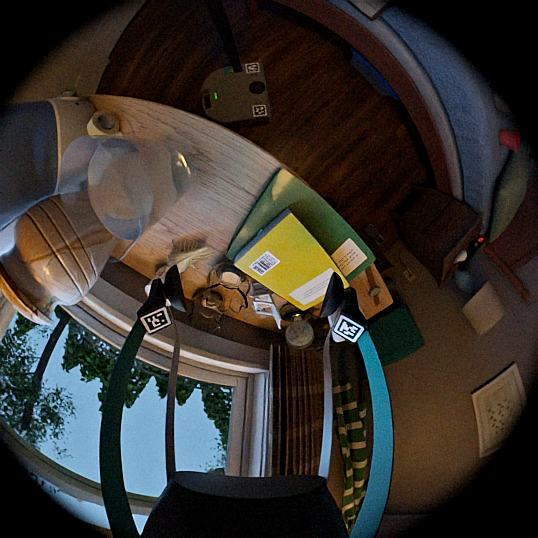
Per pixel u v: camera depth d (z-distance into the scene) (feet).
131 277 1.010
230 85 0.909
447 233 0.974
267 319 1.400
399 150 1.374
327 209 0.539
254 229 0.637
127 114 0.247
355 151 1.767
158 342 0.840
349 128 1.462
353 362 2.299
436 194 1.148
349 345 2.619
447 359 0.767
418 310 1.873
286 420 0.748
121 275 0.947
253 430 0.835
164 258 0.923
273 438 0.649
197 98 1.237
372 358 0.175
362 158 1.825
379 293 1.075
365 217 2.723
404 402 1.097
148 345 0.927
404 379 1.426
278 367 1.101
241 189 0.609
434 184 1.447
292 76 0.898
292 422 0.721
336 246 0.662
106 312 0.652
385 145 1.441
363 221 2.804
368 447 0.729
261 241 0.589
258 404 1.023
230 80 0.839
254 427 0.855
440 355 0.957
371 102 0.872
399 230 2.727
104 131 0.214
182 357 1.054
